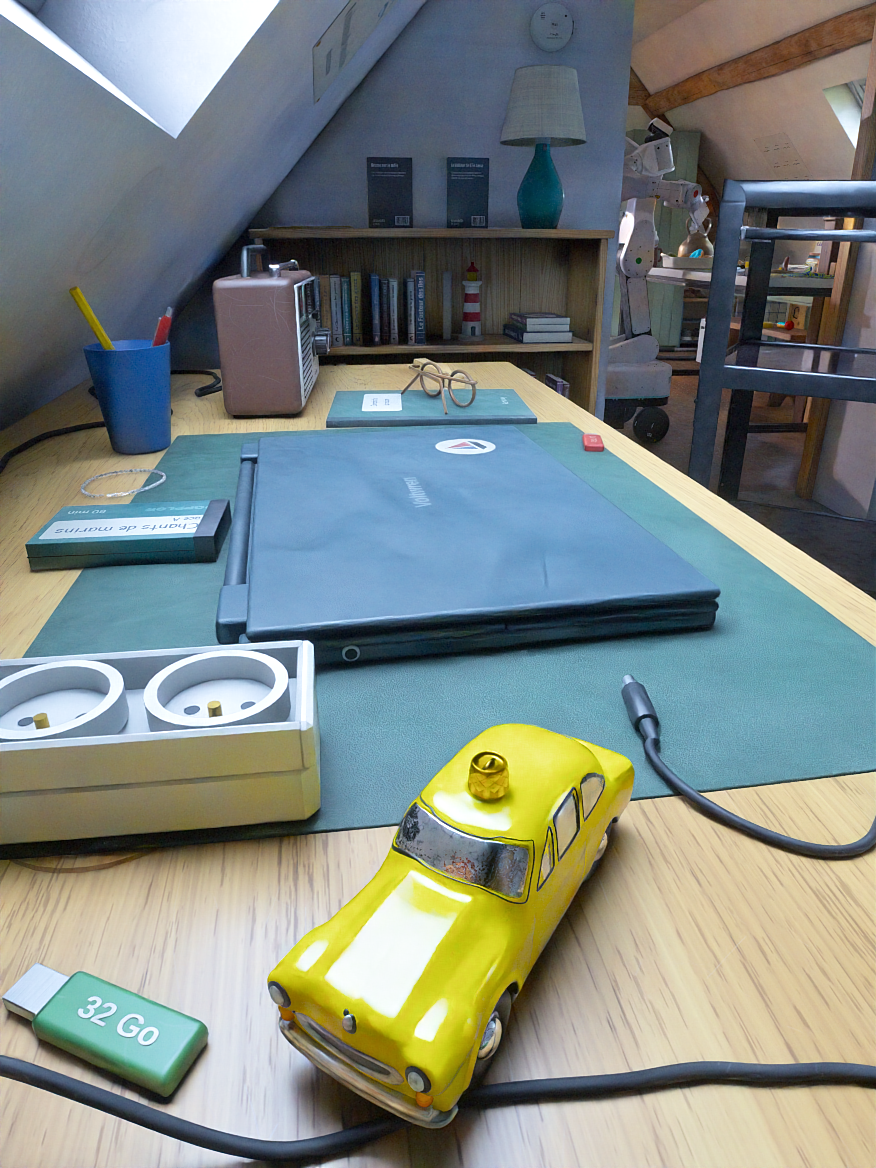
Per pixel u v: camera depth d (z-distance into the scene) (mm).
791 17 4370
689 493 580
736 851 239
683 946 206
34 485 603
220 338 780
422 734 296
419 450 601
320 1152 155
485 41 1909
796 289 2985
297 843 243
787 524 2136
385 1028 149
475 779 186
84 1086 149
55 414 857
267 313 772
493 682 331
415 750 286
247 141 1099
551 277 2159
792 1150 156
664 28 5543
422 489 507
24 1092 167
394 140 1976
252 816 243
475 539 423
